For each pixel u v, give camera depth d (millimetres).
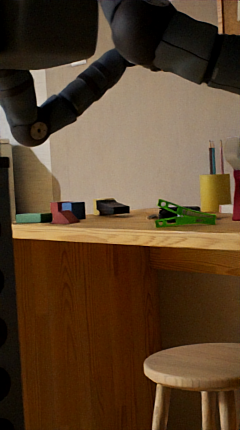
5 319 1155
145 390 2136
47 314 1921
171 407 2168
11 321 1163
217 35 884
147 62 906
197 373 1538
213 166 1859
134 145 2187
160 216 1577
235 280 1948
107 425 2051
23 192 2630
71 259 1965
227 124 1922
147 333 2136
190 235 1345
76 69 2354
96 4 1192
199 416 2087
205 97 1969
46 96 2483
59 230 1633
